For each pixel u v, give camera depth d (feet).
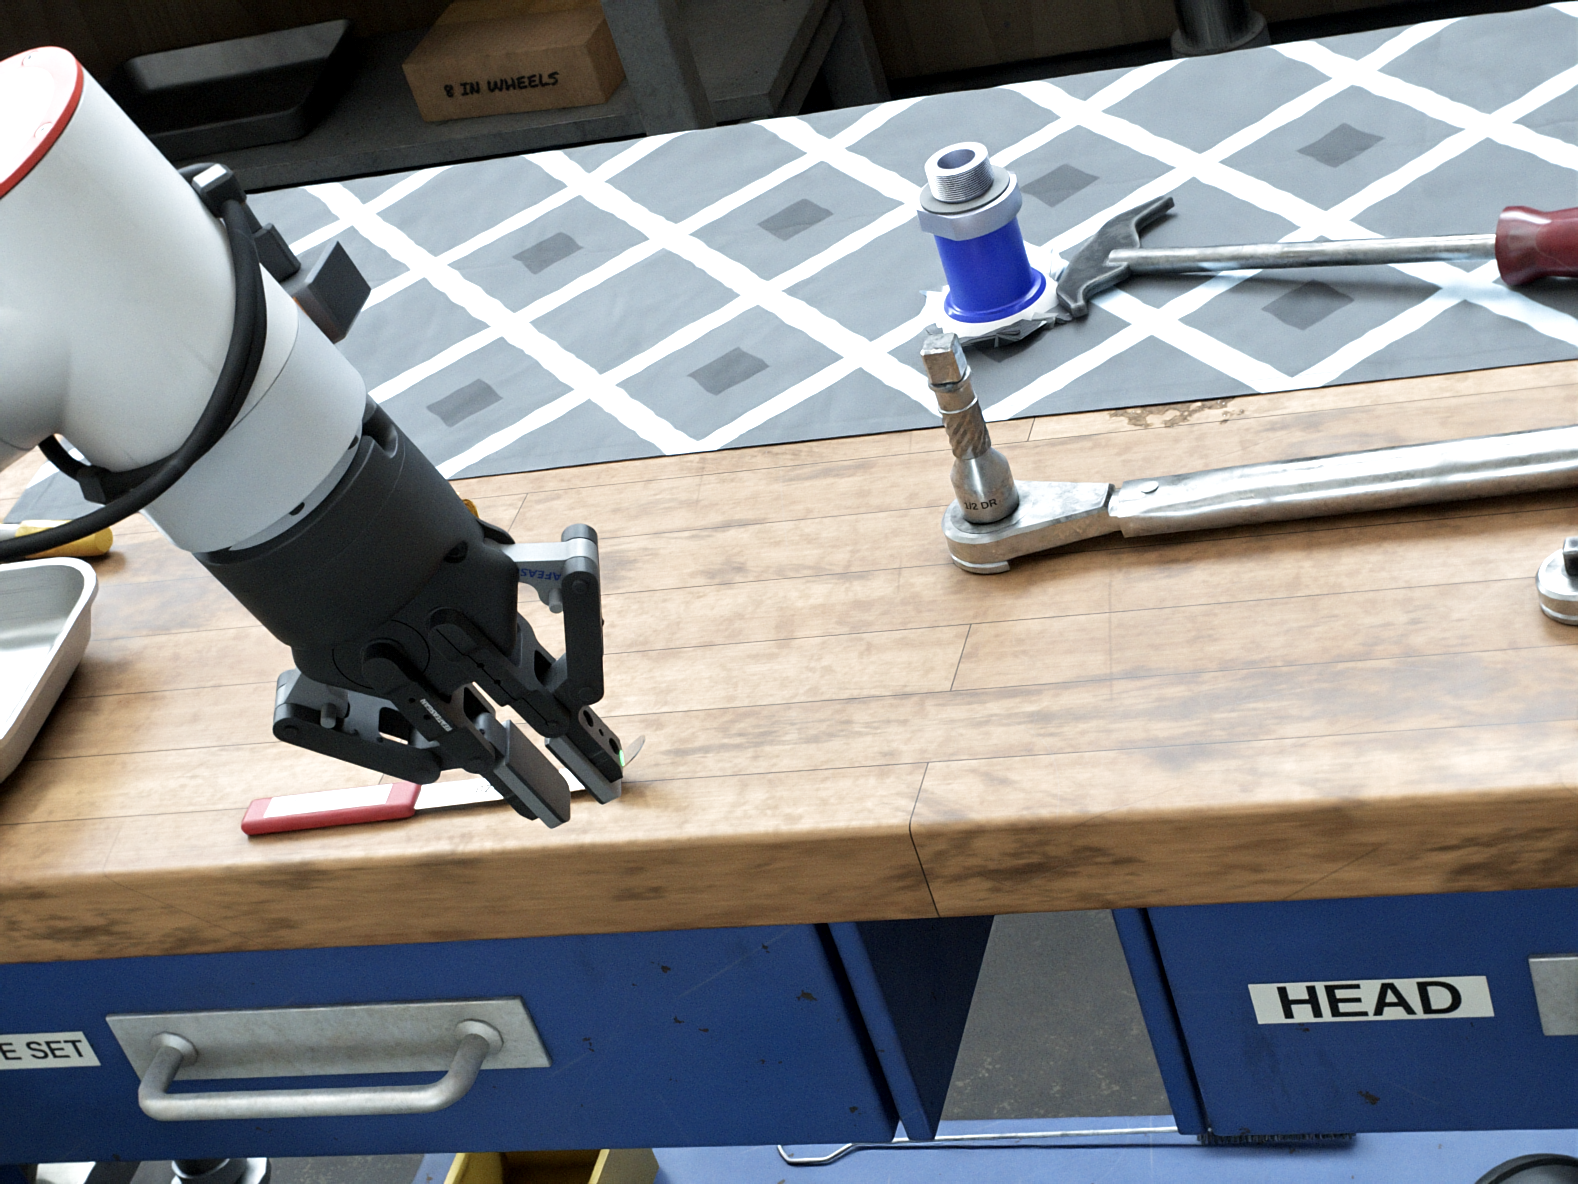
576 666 3.345
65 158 2.838
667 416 4.397
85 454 3.049
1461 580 3.591
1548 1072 3.656
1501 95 4.470
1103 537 3.862
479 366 4.676
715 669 3.866
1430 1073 3.702
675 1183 6.107
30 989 4.205
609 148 5.140
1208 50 9.985
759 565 4.028
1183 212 4.456
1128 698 3.586
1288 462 3.748
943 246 4.284
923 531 3.985
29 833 3.998
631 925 3.713
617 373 4.540
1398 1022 3.661
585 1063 4.042
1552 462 3.625
